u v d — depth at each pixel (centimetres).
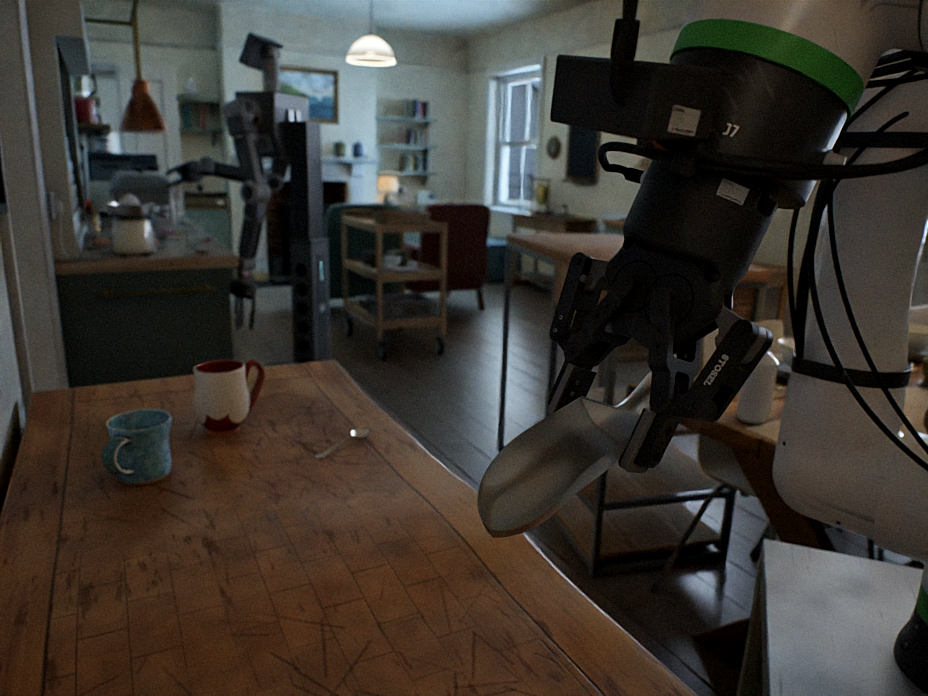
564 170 678.1
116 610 71.8
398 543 86.8
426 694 63.0
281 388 145.1
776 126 33.4
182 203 587.1
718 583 214.4
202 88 703.3
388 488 102.5
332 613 73.7
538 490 39.5
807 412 75.7
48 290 213.5
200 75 699.4
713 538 228.7
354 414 132.8
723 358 35.1
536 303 650.1
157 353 246.9
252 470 107.4
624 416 41.3
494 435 328.8
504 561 84.4
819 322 61.3
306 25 698.0
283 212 744.1
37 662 64.1
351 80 732.5
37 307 212.7
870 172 31.6
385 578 79.7
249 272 293.3
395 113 804.2
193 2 656.7
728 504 222.8
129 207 237.4
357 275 549.1
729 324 36.0
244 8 667.1
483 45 794.6
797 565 93.4
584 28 629.1
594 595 207.0
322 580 78.7
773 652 76.0
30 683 61.8
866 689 70.6
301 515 93.4
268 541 86.3
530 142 751.1
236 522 91.3
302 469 108.2
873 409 72.2
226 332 256.5
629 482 225.6
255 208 279.3
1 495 108.1
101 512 93.1
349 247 534.0
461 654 68.4
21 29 194.2
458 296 673.5
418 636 70.9
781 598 85.9
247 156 275.2
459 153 854.1
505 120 801.6
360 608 74.7
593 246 247.9
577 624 73.5
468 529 90.6
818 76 32.9
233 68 676.3
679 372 38.1
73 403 131.1
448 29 764.3
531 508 38.3
